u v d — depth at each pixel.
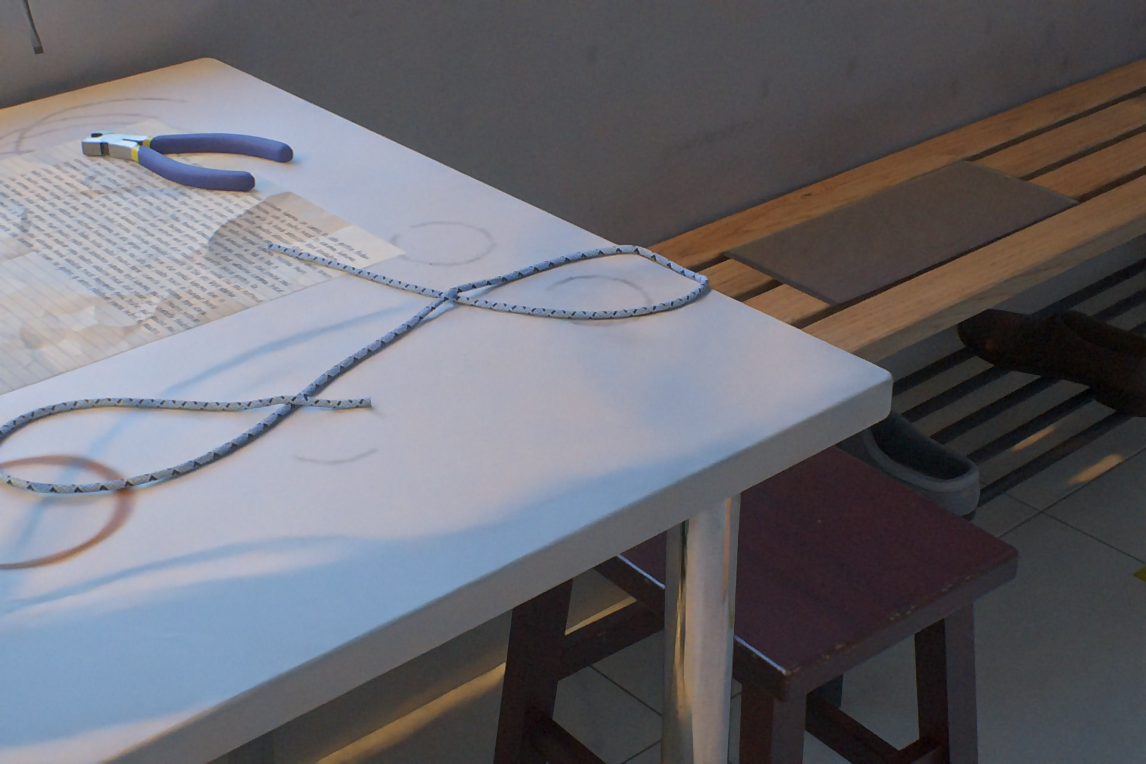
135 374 0.950
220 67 1.372
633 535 0.848
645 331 0.991
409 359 0.964
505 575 0.797
